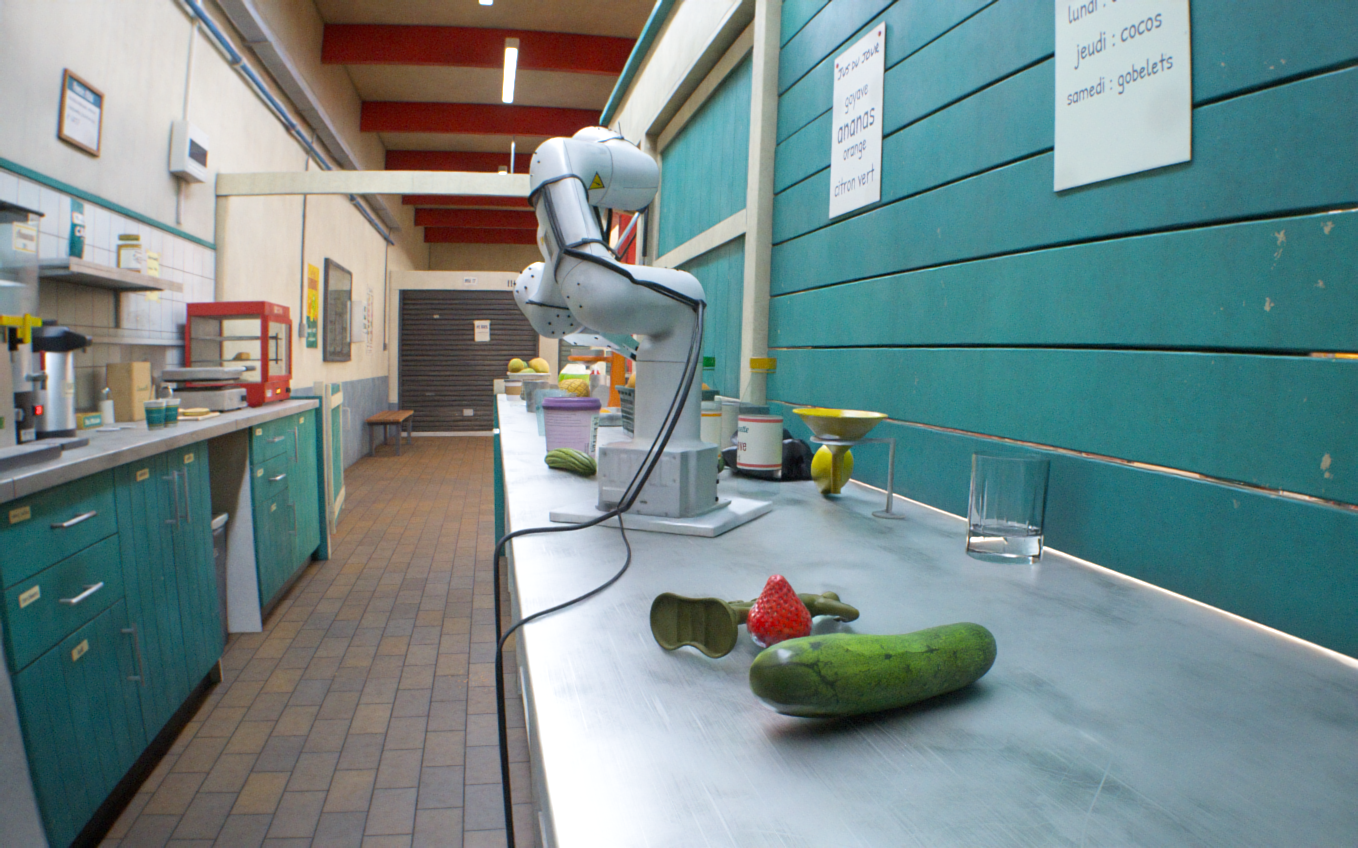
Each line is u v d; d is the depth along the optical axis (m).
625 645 0.572
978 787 0.387
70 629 1.580
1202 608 0.711
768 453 1.239
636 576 0.759
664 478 0.973
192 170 3.376
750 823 0.350
